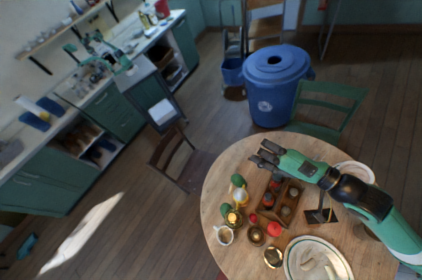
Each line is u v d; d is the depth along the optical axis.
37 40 1.756
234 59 2.375
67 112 1.774
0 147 1.779
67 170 1.907
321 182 0.412
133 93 2.230
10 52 1.641
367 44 2.227
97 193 2.213
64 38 1.916
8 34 1.594
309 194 0.855
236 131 2.094
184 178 1.439
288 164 0.426
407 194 1.307
